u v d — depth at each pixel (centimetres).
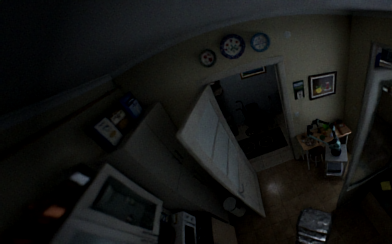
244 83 332.7
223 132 165.2
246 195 168.5
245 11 88.4
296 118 238.4
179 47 96.8
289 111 221.4
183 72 114.7
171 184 100.5
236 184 153.1
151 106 102.7
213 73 135.6
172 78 110.3
